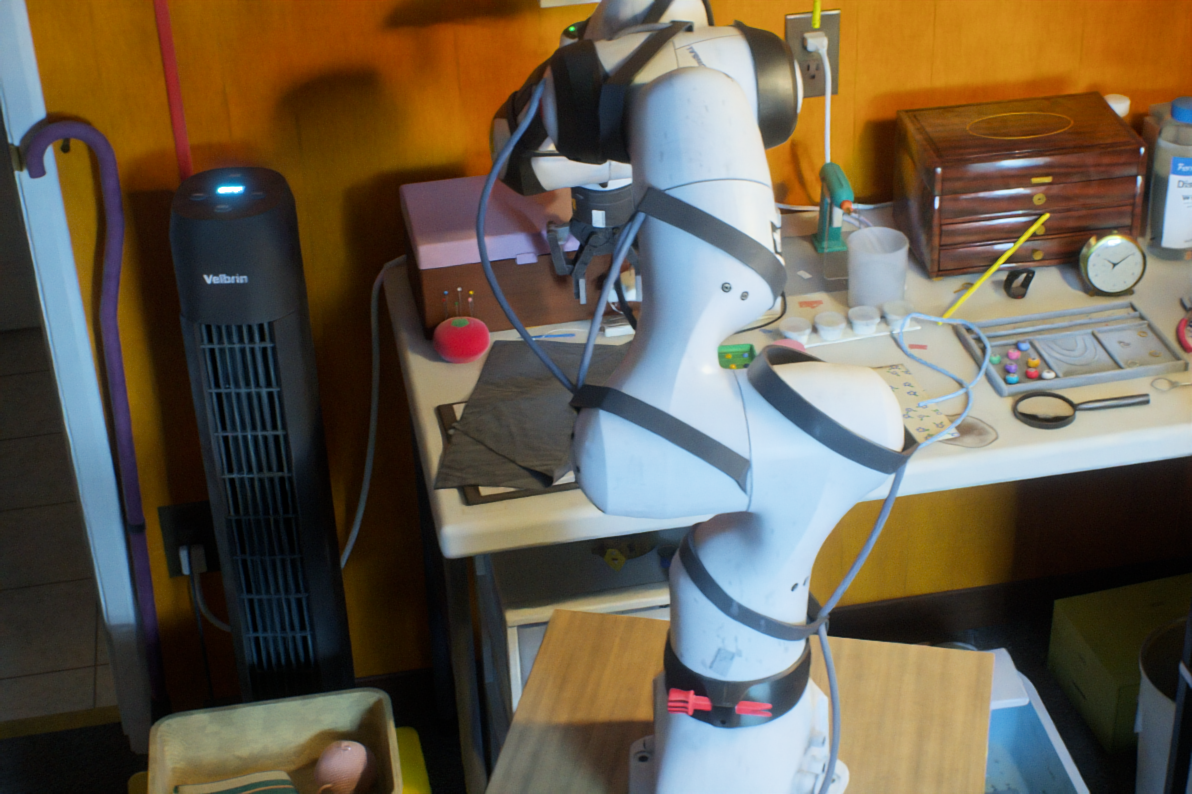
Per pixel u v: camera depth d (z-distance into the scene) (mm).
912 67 2645
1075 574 3121
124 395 2615
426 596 2827
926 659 1898
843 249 2598
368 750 2492
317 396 2528
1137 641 2902
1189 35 2698
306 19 2460
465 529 2125
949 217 2480
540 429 2254
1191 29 2694
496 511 2143
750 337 2429
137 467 2727
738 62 1716
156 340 2638
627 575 2367
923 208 2513
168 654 2889
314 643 2624
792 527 1594
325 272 2634
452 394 2342
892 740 1806
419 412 2315
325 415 2741
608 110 1675
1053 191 2484
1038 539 3083
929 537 3041
